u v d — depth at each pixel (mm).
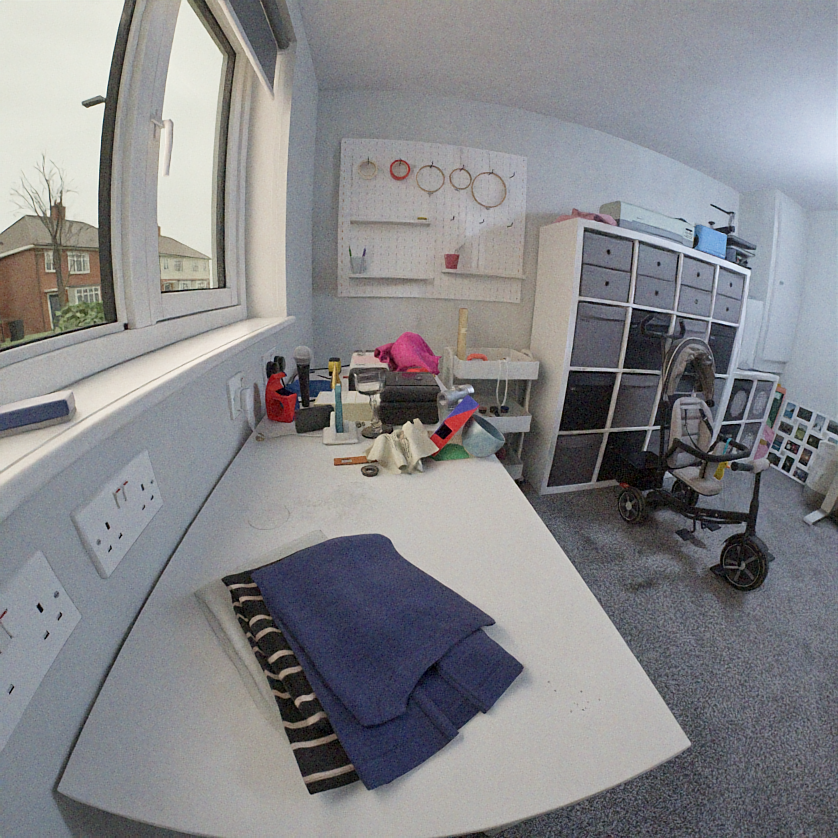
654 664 840
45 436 211
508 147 1567
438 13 802
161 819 115
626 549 1406
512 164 1586
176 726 191
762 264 1724
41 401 225
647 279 1517
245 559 406
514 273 1804
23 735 101
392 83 1318
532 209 1707
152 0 288
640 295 1545
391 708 233
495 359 1952
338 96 1363
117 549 279
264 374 903
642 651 898
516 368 1616
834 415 1556
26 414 210
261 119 911
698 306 1615
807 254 1633
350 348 1851
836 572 961
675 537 1447
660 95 1042
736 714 587
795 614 846
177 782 146
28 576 158
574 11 689
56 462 195
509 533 486
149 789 133
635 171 1671
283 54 825
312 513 515
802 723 458
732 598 1023
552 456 1789
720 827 313
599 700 237
